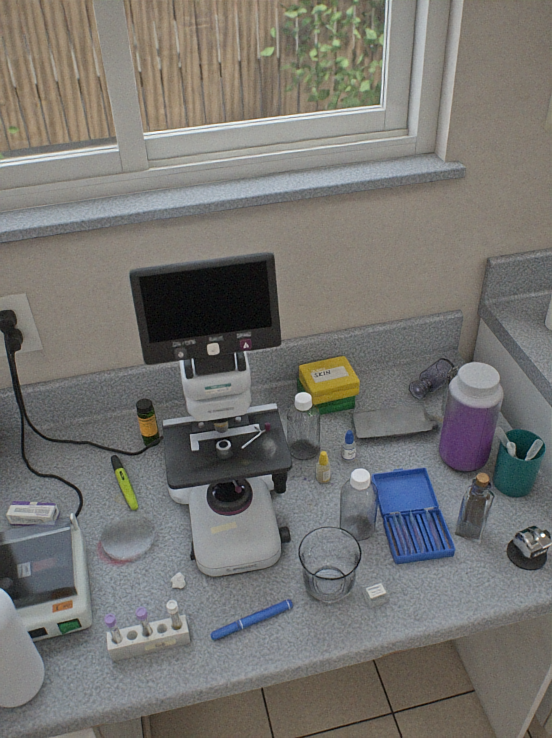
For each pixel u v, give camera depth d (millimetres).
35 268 1212
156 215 1172
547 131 1281
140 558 1158
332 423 1388
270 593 1100
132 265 1253
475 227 1379
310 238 1306
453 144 1253
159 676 1001
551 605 1078
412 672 1787
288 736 1675
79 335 1319
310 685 1770
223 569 1105
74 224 1147
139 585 1119
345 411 1413
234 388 963
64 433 1390
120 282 1269
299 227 1286
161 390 1420
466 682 1761
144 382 1397
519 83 1208
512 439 1233
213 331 909
